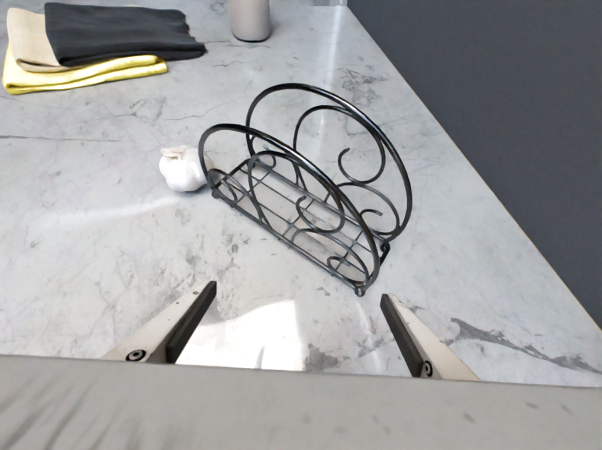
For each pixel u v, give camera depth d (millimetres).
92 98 334
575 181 239
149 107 337
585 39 213
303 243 258
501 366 218
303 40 468
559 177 250
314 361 206
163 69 369
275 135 334
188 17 468
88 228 244
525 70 259
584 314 250
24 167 271
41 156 280
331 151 329
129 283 222
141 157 293
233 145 317
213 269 236
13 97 321
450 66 342
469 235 284
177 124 326
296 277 240
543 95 249
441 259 265
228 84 379
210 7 496
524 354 225
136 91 350
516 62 266
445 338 225
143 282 224
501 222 298
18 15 358
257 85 385
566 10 220
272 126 342
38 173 269
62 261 226
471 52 310
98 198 261
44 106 319
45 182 264
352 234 269
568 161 241
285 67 417
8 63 326
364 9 503
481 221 296
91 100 332
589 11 207
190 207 266
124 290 219
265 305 224
